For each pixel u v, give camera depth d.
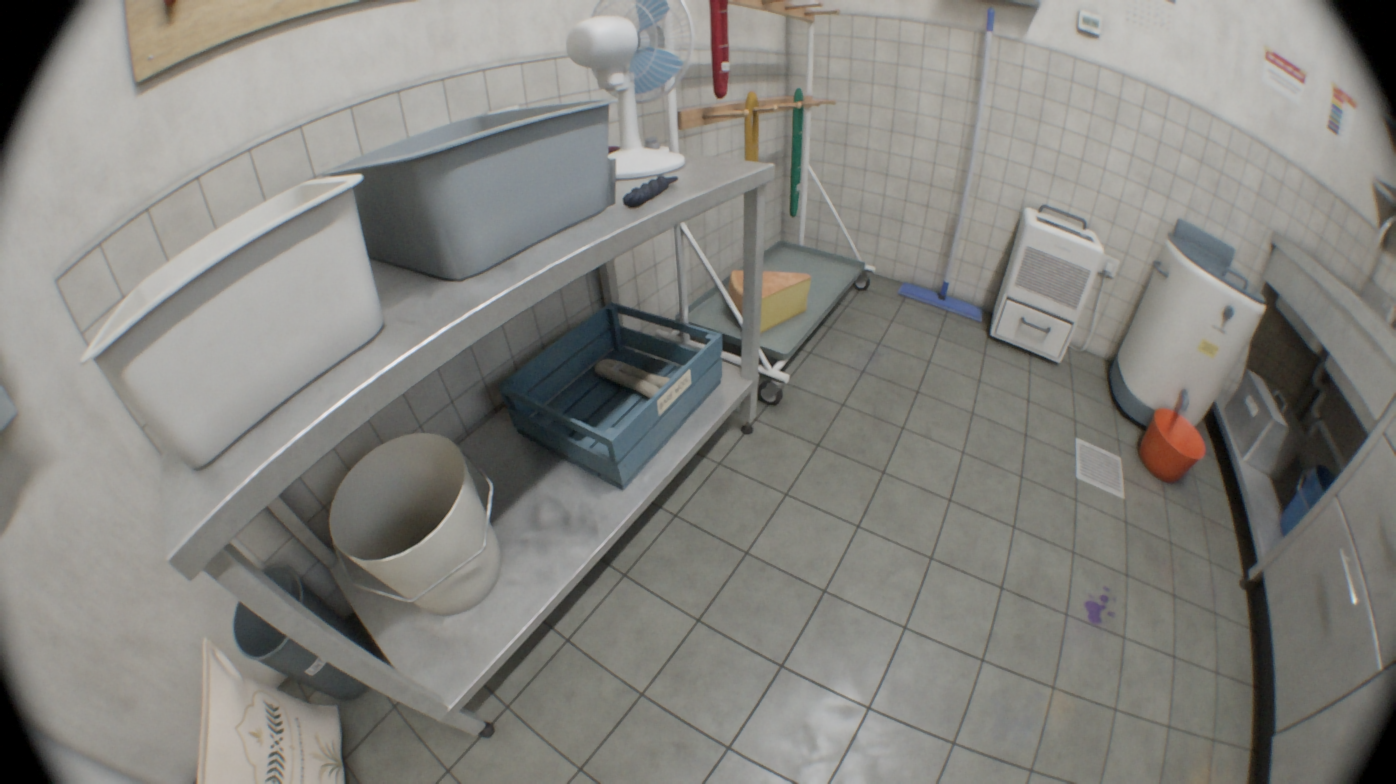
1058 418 1.322
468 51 0.670
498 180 0.451
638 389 1.122
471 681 0.631
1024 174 1.397
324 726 0.592
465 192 0.421
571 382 1.206
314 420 0.314
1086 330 1.579
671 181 0.700
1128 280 1.338
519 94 0.818
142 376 0.188
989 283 1.765
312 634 0.355
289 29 0.364
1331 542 0.376
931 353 1.601
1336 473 0.610
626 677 0.828
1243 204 0.811
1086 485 1.103
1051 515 1.044
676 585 0.987
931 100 1.436
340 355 0.373
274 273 0.278
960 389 1.447
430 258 0.477
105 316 0.279
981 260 1.729
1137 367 1.209
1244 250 0.893
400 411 0.891
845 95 1.619
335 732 0.615
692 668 0.843
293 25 0.365
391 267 0.557
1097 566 0.904
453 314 0.428
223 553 0.254
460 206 0.426
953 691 0.753
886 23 1.316
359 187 0.467
